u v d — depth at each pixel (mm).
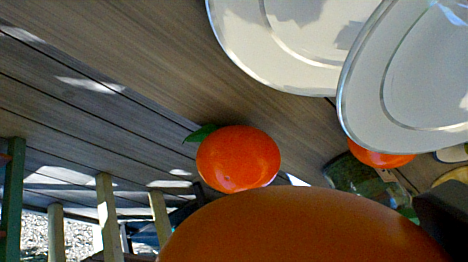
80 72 1219
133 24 262
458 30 182
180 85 321
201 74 318
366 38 154
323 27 293
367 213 51
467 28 183
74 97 1285
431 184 691
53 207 1734
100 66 283
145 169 1741
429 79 207
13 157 1275
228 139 334
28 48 1084
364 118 205
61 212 1746
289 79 318
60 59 1147
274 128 409
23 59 1109
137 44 276
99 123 1420
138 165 1702
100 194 1591
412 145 248
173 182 1896
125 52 279
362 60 165
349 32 306
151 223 1972
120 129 1479
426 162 601
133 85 307
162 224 1755
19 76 1153
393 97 203
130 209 2001
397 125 227
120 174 1720
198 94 336
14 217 1122
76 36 256
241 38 269
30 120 1313
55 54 1128
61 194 1725
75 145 1482
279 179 2171
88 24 252
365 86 183
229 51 275
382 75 183
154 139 1584
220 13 247
